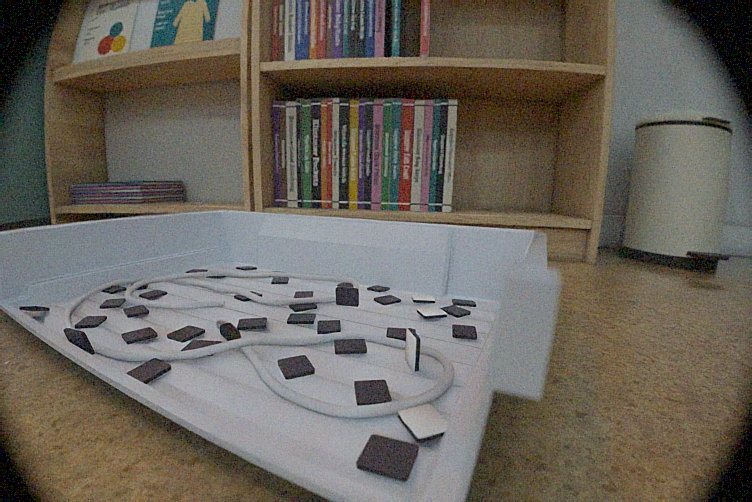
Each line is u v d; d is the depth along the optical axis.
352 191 0.904
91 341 0.317
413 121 0.845
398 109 0.843
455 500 0.143
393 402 0.239
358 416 0.234
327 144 0.881
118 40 0.945
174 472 0.185
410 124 0.848
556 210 0.997
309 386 0.271
